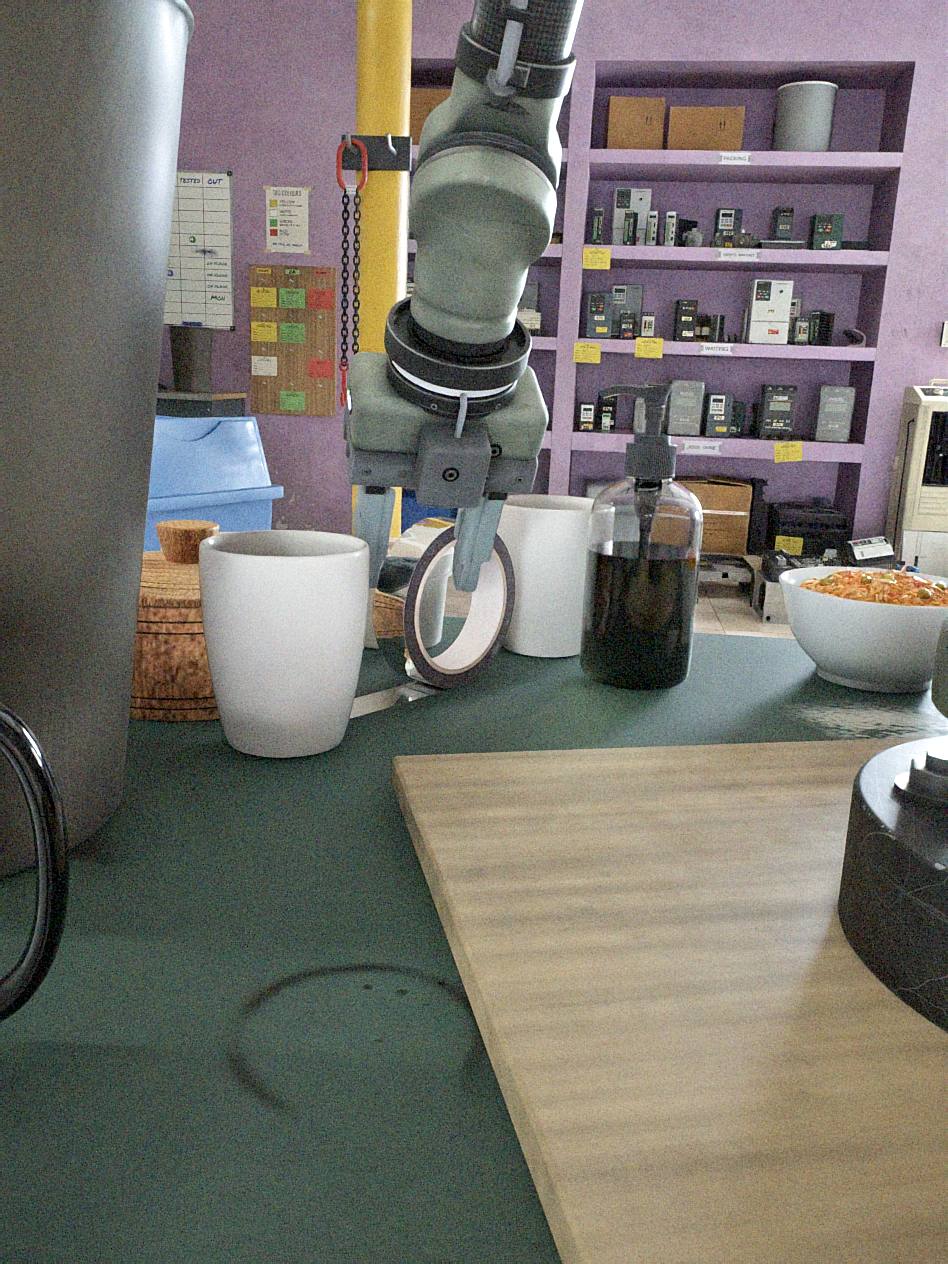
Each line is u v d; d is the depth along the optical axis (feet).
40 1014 1.042
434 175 1.449
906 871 1.011
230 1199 0.825
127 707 1.454
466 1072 0.979
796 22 16.005
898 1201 0.780
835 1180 0.796
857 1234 0.748
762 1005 1.009
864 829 1.091
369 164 9.170
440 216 1.496
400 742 1.814
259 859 1.374
